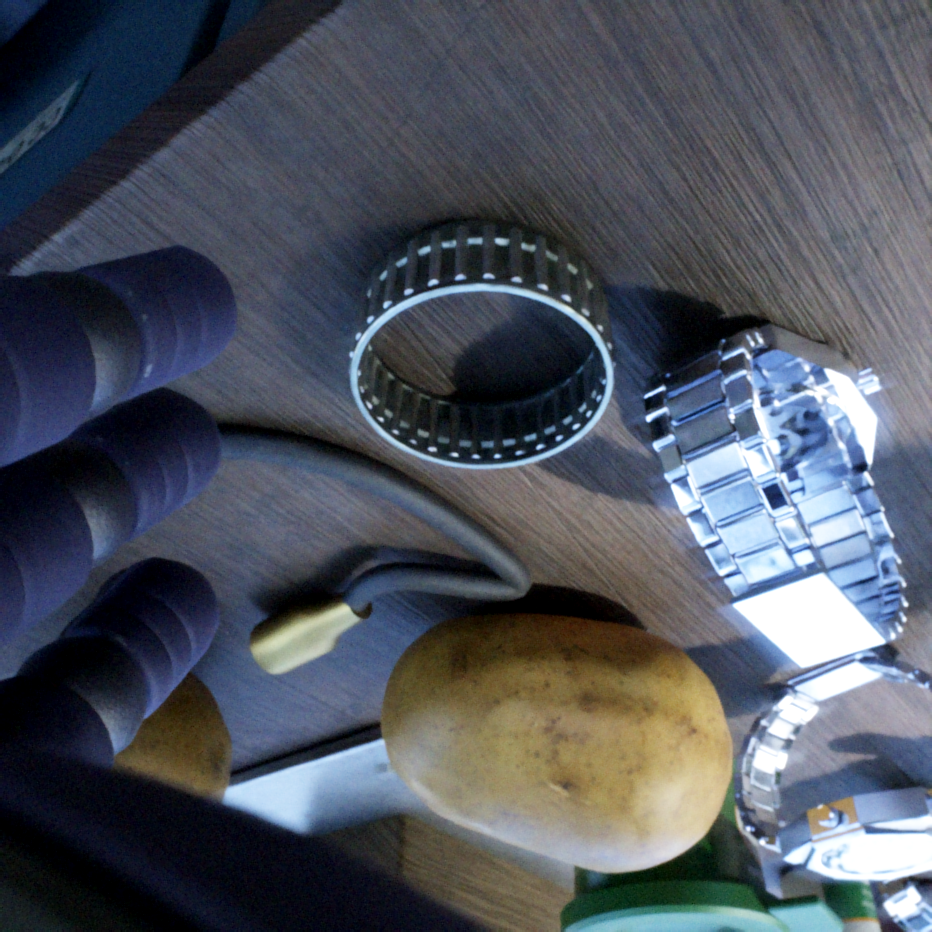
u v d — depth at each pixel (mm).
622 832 266
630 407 239
